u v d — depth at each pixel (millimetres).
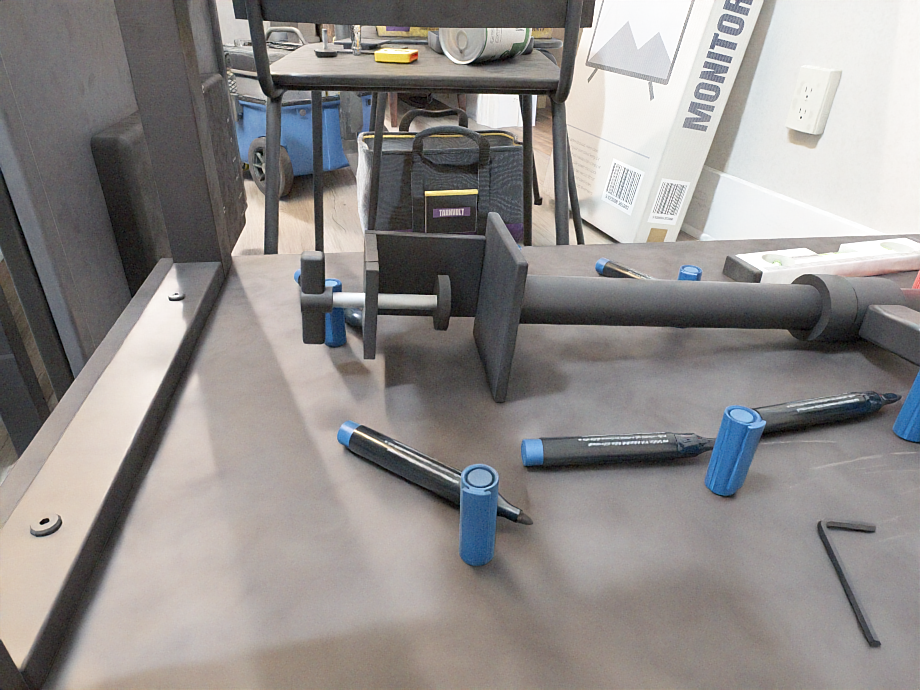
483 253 448
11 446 818
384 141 1488
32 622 245
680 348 478
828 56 1178
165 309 475
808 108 1202
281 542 305
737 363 461
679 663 256
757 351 476
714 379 441
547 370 446
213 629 264
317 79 715
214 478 343
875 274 608
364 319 390
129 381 391
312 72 717
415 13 656
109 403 370
